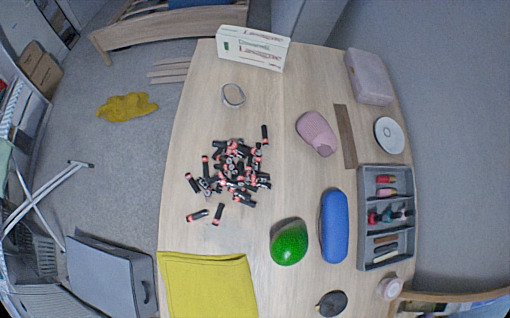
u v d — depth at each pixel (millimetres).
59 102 1362
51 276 712
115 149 1216
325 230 369
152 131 1276
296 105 505
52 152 1160
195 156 448
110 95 1382
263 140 454
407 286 332
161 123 1300
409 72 480
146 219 1068
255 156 410
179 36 1337
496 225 125
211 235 388
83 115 1308
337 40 1078
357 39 820
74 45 1733
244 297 339
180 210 403
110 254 716
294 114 496
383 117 481
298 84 530
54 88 1405
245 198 396
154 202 1110
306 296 343
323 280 357
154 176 1168
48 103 1259
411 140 495
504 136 135
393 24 510
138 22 1130
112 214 1052
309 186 434
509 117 114
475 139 232
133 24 1136
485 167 195
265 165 447
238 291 344
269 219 406
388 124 487
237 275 353
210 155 450
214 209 409
